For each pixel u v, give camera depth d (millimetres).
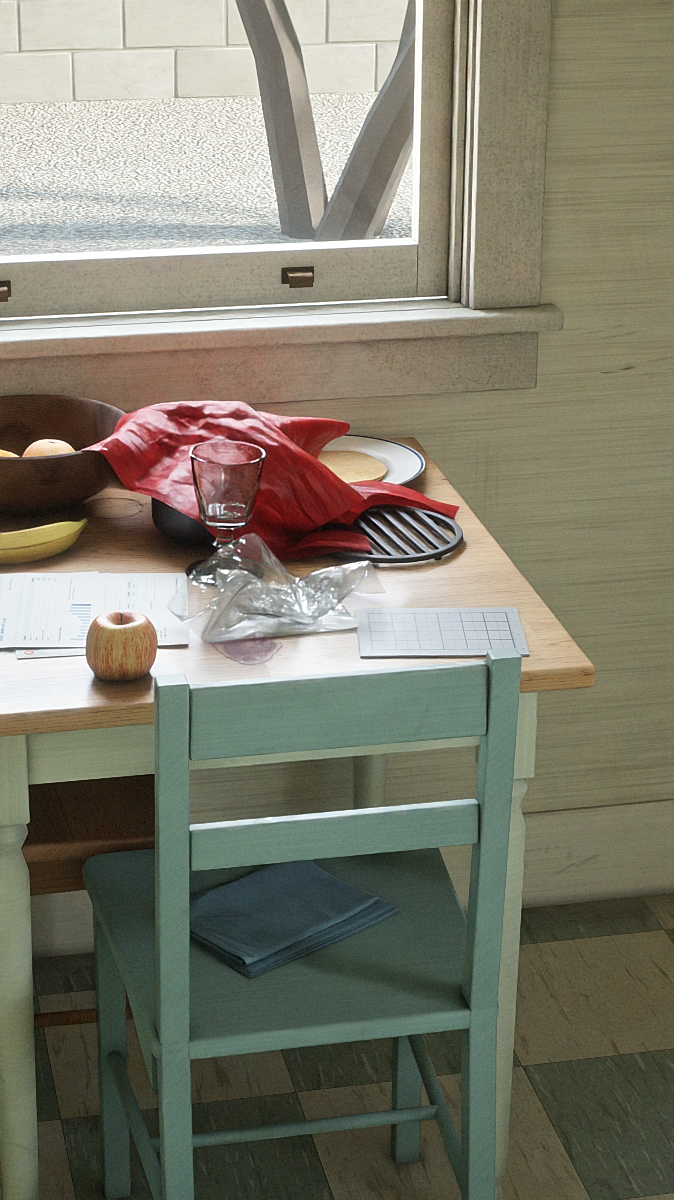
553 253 3244
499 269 3214
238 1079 3168
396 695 2294
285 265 3222
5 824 2528
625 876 3612
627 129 3202
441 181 3226
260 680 2267
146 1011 2477
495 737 2334
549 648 2597
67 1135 3047
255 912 2657
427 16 3140
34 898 3415
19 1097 2659
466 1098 2524
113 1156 2904
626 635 3482
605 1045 3250
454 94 3171
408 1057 2940
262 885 2708
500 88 3124
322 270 3236
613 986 3391
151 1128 3062
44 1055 3217
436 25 3147
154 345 3121
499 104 3131
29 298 3165
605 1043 3254
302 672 2533
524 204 3188
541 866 3574
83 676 2519
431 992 2515
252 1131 2703
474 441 3319
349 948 2597
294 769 3448
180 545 2878
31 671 2530
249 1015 2471
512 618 2667
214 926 2624
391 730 2307
